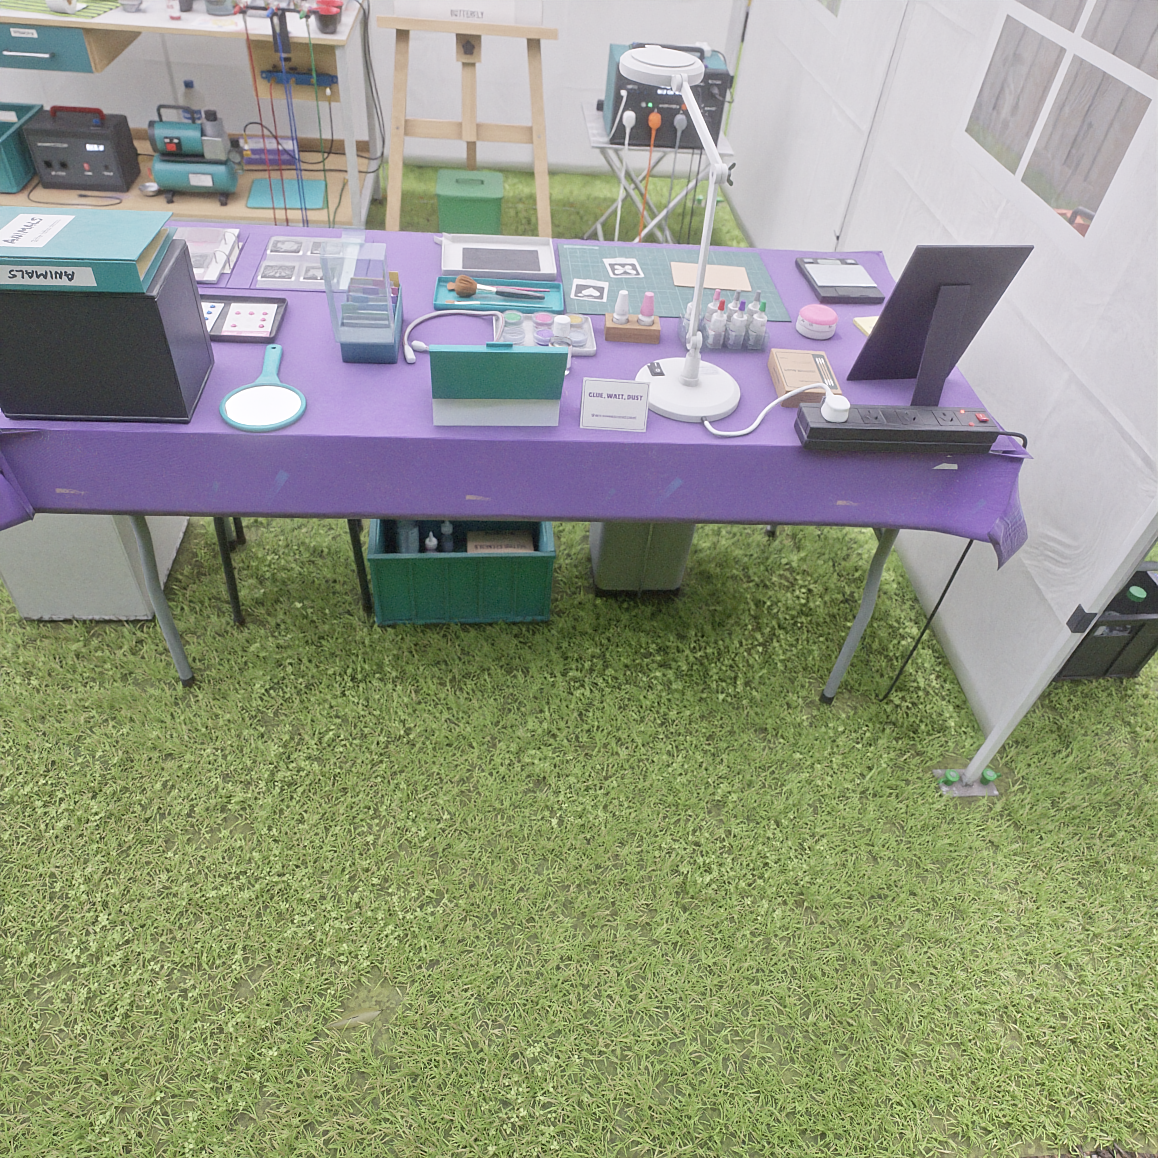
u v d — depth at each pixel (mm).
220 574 2058
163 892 1524
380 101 3563
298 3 2554
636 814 1693
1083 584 1495
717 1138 1309
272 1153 1251
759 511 1426
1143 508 1360
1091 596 1428
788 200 2957
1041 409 1611
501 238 1752
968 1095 1381
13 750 1699
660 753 1809
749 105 3404
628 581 2079
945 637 1941
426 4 2724
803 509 1431
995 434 1334
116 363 1183
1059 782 1837
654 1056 1398
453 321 1528
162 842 1589
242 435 1255
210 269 1569
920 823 1719
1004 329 1730
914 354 1457
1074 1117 1383
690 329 1341
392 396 1349
